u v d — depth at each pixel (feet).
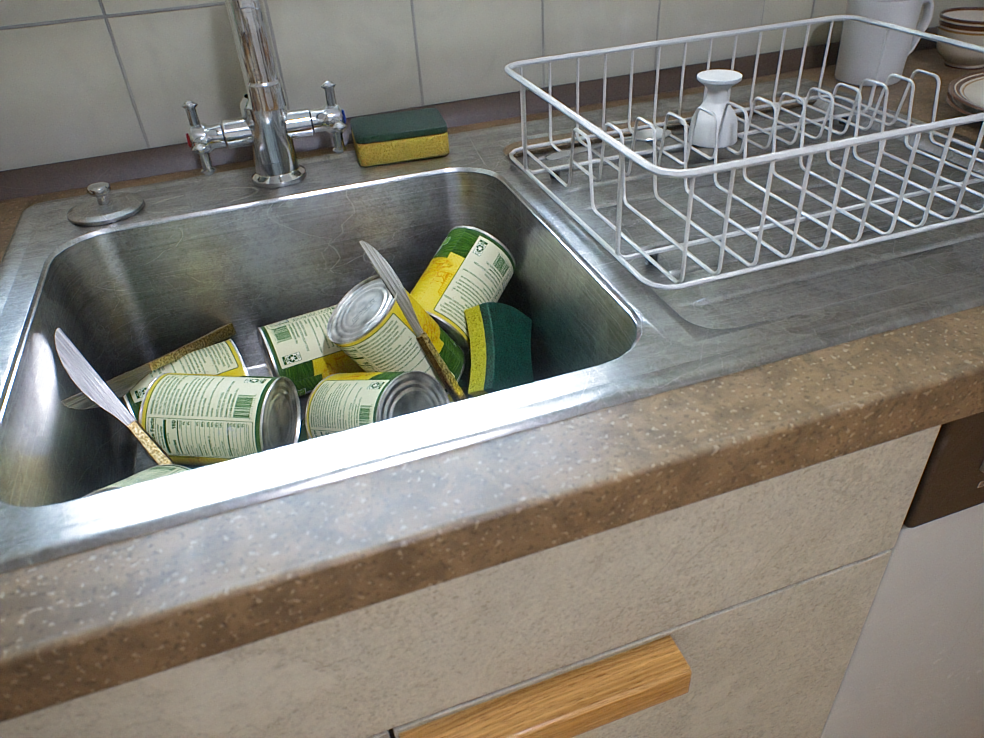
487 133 2.719
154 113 2.531
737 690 2.032
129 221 2.238
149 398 1.928
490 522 1.224
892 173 2.173
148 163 2.554
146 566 1.169
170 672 1.257
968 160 2.313
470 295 2.237
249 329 2.499
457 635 1.471
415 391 1.941
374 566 1.188
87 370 1.895
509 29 2.775
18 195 2.458
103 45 2.377
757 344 1.558
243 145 2.336
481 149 2.587
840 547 1.794
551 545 1.310
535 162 2.519
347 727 1.515
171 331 2.414
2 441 1.473
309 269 2.467
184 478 1.316
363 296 2.122
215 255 2.343
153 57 2.441
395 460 1.328
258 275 2.420
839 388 1.440
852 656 2.206
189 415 1.900
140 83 2.469
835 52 3.239
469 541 1.232
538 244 2.165
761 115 2.665
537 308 2.269
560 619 1.561
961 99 2.515
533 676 1.646
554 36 2.846
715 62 3.094
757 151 2.474
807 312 1.649
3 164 2.463
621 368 1.515
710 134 2.384
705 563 1.631
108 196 2.341
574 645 1.634
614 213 2.162
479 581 1.402
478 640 1.504
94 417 2.035
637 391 1.447
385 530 1.205
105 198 2.279
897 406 1.435
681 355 1.541
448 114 2.814
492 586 1.424
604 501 1.293
